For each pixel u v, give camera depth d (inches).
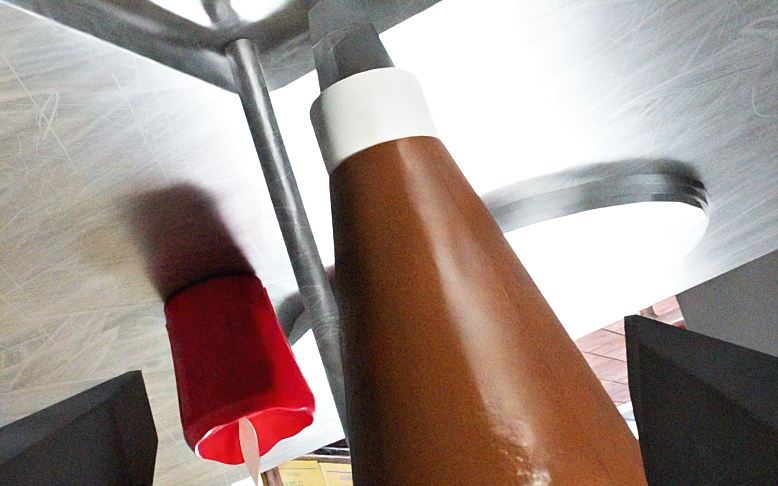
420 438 10.87
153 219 20.02
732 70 21.73
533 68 19.34
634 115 22.21
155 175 18.68
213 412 22.13
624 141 23.17
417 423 10.93
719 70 21.56
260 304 23.07
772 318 76.30
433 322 11.20
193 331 22.69
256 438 22.91
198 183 19.37
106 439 6.48
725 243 31.39
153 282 22.33
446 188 11.87
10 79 15.19
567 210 24.20
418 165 11.92
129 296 22.57
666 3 18.71
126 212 19.49
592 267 27.69
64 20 13.53
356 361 11.55
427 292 11.33
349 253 11.85
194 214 20.32
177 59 15.10
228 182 19.66
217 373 22.31
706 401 5.44
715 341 6.14
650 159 24.42
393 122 12.10
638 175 24.96
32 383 25.09
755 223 30.64
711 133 24.17
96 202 18.87
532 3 17.51
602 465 10.71
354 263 11.77
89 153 17.46
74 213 18.96
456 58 18.30
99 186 18.44
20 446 5.78
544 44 18.73
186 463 34.57
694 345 6.12
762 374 5.43
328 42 12.58
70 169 17.70
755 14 19.98
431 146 12.11
